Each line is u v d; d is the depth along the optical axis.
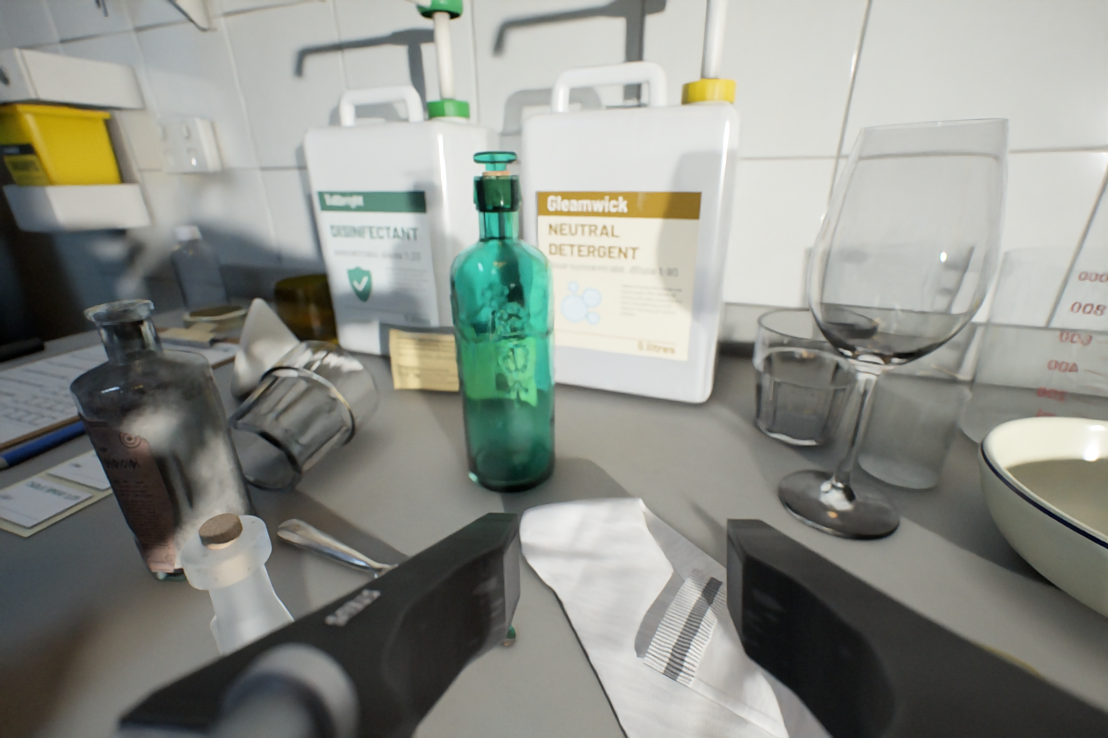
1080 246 0.438
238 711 0.056
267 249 0.824
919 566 0.271
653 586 0.254
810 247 0.516
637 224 0.405
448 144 0.460
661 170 0.387
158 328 0.697
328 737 0.059
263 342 0.457
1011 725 0.064
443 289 0.508
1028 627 0.236
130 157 0.863
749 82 0.485
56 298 1.143
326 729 0.059
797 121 0.481
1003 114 0.425
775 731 0.188
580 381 0.485
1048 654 0.223
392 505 0.327
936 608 0.246
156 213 0.900
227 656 0.080
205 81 0.745
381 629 0.086
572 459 0.376
